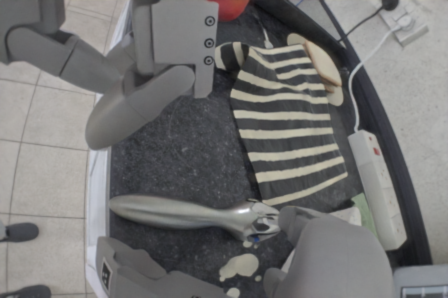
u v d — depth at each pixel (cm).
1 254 60.5
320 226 8.9
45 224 74.5
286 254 24.4
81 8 120.6
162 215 16.0
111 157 18.0
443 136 42.3
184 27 7.0
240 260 20.8
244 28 39.6
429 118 45.4
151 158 19.9
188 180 21.2
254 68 28.6
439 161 42.6
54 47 8.0
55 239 74.7
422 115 46.9
